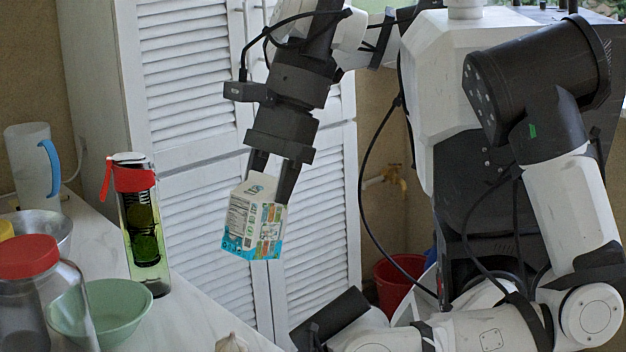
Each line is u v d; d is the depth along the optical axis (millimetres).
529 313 762
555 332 754
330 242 1965
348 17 927
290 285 1907
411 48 939
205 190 1643
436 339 738
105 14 1418
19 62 1662
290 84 911
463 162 904
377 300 2789
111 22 1401
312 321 776
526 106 721
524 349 757
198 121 1590
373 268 2552
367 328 755
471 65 737
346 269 2032
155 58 1469
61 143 1798
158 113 1512
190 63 1528
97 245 1400
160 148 1536
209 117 1608
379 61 1174
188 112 1567
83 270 1296
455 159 911
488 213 947
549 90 715
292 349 1976
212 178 1644
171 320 1117
